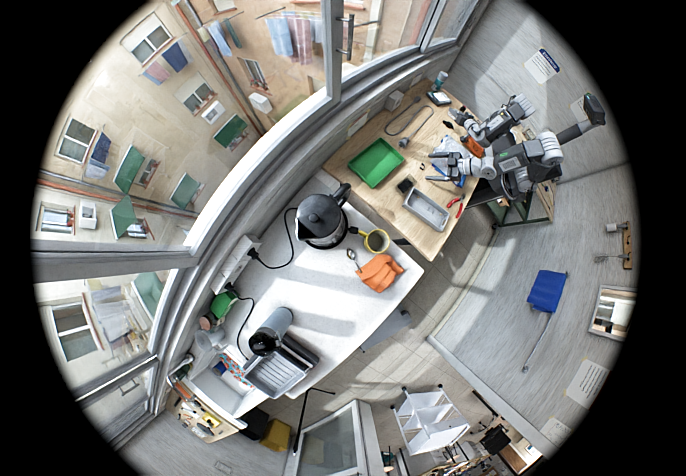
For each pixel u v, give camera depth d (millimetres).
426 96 688
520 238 1092
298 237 448
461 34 406
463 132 680
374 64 442
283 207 663
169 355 471
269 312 650
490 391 519
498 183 542
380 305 651
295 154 500
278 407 1468
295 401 1474
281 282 655
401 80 535
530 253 892
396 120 680
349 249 652
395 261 657
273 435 1155
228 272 525
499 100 745
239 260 528
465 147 676
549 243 703
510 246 1190
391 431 1441
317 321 649
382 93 532
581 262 323
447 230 661
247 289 654
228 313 649
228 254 517
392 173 669
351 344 645
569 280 397
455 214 663
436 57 528
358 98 508
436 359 1492
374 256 658
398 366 1493
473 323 1113
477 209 1551
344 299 652
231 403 712
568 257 462
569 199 533
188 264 409
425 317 1512
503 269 1143
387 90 537
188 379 629
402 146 653
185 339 542
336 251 659
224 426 612
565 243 523
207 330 554
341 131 550
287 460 953
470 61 632
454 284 1523
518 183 438
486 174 432
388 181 668
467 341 1035
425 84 693
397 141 675
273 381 558
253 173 432
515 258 1054
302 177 608
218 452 587
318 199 442
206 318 529
